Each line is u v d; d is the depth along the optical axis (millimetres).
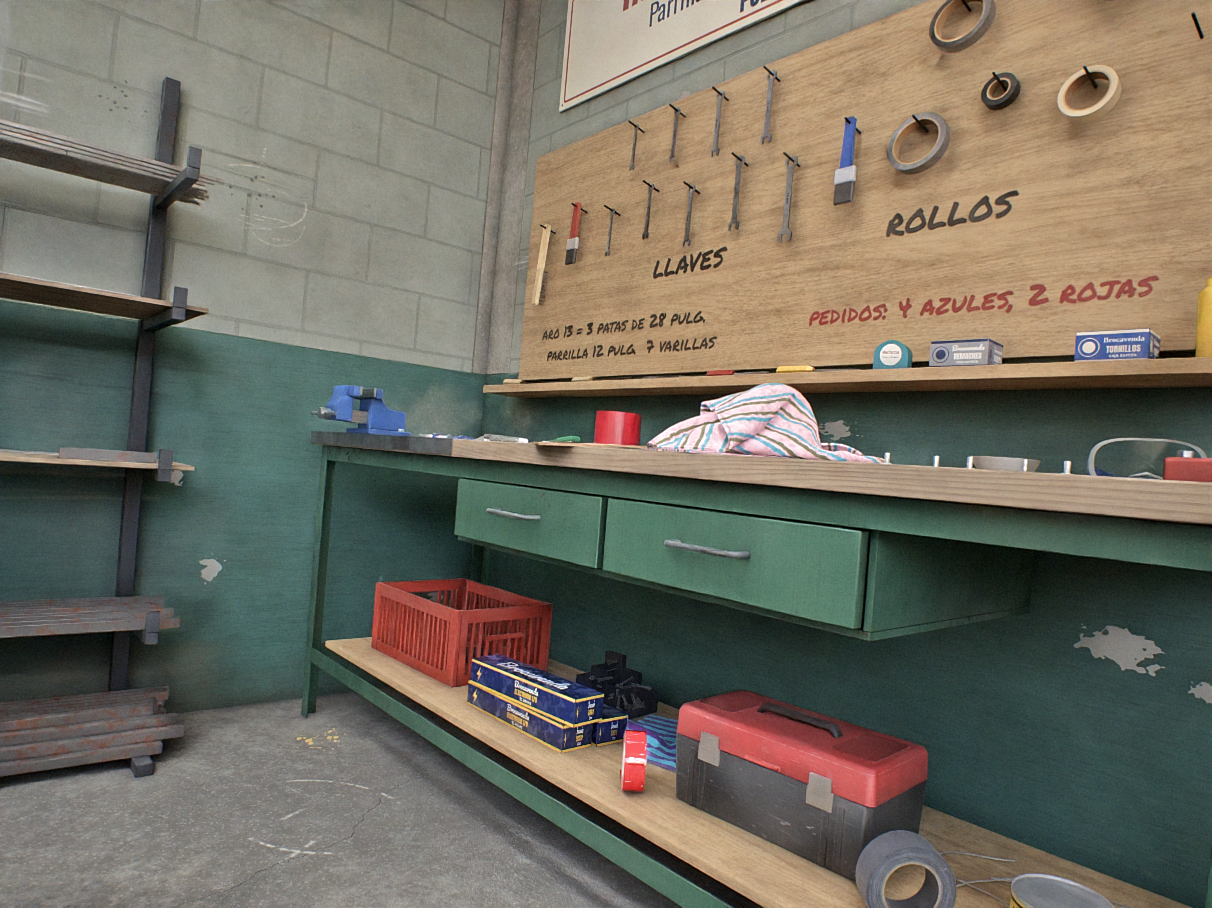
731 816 1360
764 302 1966
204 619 2353
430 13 2750
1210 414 1269
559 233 2642
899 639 1656
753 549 1145
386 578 2740
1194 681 1259
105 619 1892
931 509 947
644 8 2402
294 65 2452
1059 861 1302
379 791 1914
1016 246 1507
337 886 1480
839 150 1828
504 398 2860
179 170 1939
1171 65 1323
